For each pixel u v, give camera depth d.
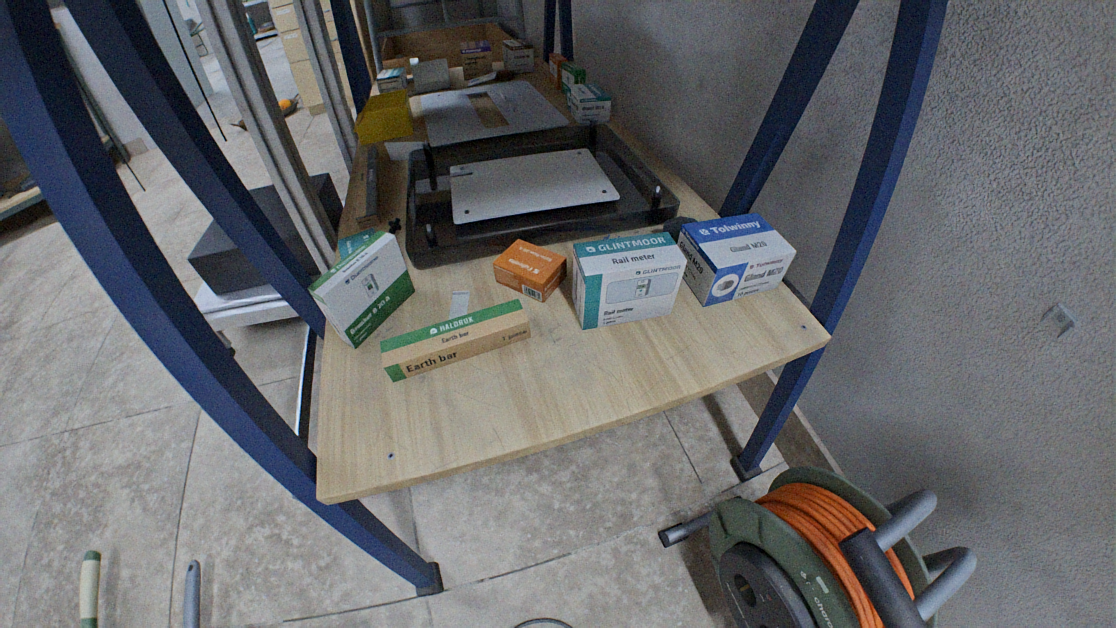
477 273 0.413
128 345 0.722
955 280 0.298
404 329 0.360
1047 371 0.221
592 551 0.510
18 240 1.102
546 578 0.483
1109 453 0.168
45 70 0.081
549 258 0.388
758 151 0.399
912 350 0.358
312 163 1.330
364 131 0.632
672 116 0.705
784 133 0.369
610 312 0.351
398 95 0.694
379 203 0.504
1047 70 0.173
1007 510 0.256
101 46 0.122
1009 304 0.250
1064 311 0.200
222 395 0.188
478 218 0.455
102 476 0.499
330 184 0.768
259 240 0.271
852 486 0.317
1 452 0.469
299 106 1.848
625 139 0.647
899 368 0.378
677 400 0.317
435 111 0.719
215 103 2.143
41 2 0.071
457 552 0.503
